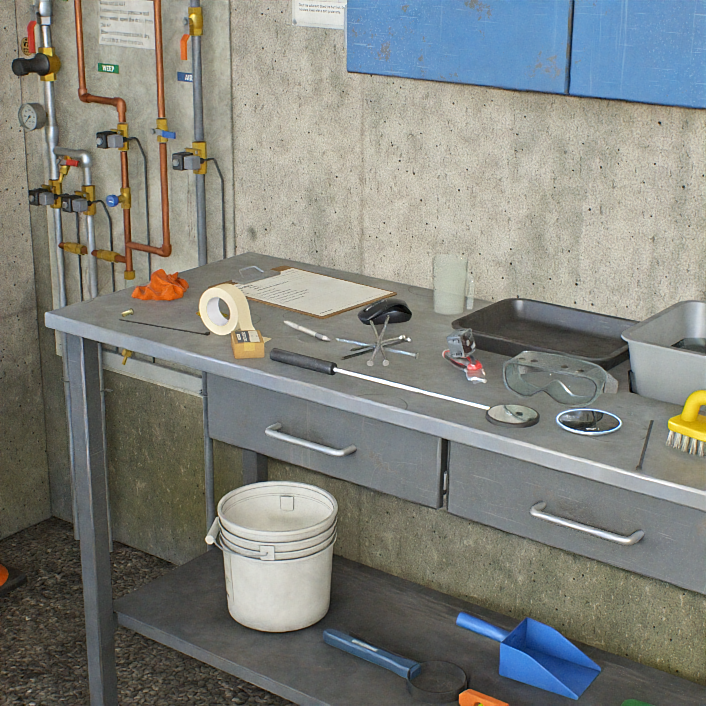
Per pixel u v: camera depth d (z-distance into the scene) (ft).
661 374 7.082
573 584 9.174
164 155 10.262
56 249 11.263
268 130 9.787
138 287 8.860
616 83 6.988
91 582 9.160
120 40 10.399
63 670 10.093
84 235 11.223
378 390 7.295
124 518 11.911
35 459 12.211
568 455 6.482
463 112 8.755
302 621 9.110
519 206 8.680
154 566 11.647
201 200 10.131
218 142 10.057
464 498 7.005
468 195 8.893
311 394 7.379
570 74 7.141
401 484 7.240
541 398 7.194
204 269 9.587
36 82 11.162
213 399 7.951
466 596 9.771
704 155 7.845
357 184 9.423
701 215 7.949
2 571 11.322
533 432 6.743
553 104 8.349
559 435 6.708
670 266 8.151
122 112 10.405
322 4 9.196
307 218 9.774
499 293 8.940
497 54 7.365
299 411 7.557
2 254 11.451
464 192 8.906
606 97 7.046
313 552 8.970
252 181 10.004
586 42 7.031
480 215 8.876
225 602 9.482
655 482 6.222
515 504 6.817
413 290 9.116
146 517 11.725
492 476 6.860
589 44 7.024
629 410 7.036
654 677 8.610
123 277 11.065
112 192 10.887
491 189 8.774
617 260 8.355
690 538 6.261
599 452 6.508
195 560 10.071
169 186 10.481
